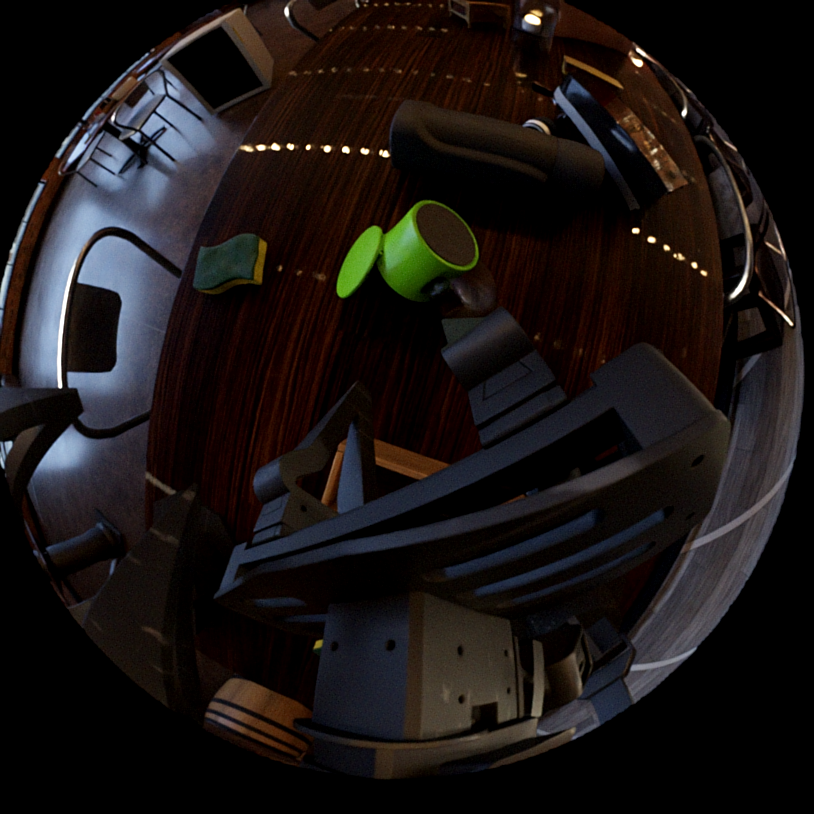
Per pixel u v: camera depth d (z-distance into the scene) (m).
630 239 0.332
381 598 0.053
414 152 0.306
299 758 1.079
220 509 0.392
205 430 0.395
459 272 0.280
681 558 0.957
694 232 0.315
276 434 0.382
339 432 0.132
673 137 0.311
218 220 0.399
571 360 0.342
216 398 0.393
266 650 0.385
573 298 0.343
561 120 0.334
